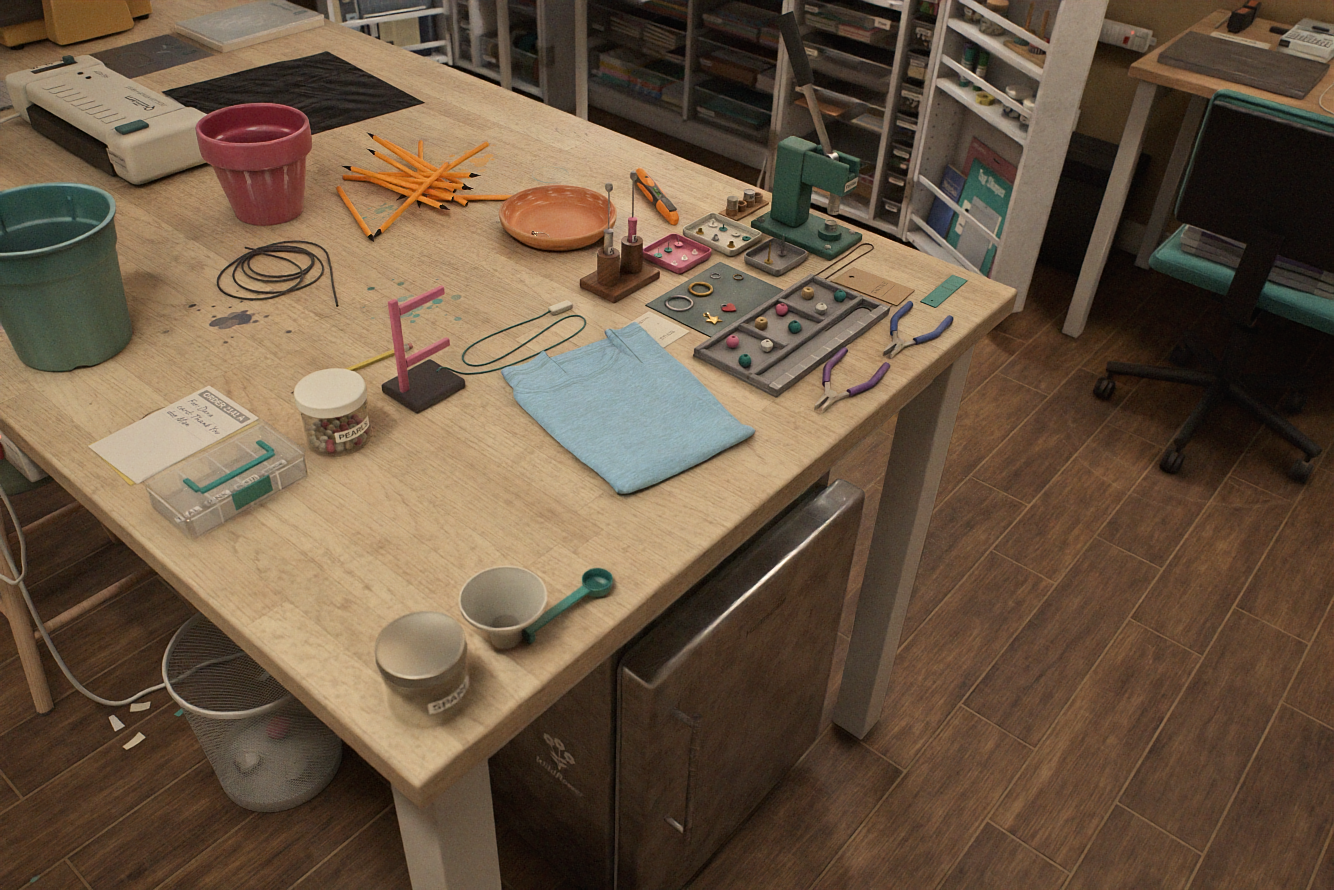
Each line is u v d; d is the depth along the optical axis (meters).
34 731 1.903
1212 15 2.894
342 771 1.867
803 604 1.542
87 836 1.753
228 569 0.988
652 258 1.441
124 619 2.108
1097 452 2.635
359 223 1.489
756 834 1.806
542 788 1.597
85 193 1.214
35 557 2.225
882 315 1.355
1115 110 3.270
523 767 1.607
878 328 1.346
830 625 1.679
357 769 1.871
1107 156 3.136
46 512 2.328
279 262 1.411
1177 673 2.109
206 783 1.838
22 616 1.840
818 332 1.320
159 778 1.841
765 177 3.520
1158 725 2.011
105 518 1.057
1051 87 2.572
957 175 3.100
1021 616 2.209
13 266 1.106
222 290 1.346
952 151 3.133
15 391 1.178
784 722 1.712
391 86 1.883
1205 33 2.773
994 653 2.130
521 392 1.194
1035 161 2.691
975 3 2.752
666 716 1.334
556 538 1.036
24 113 1.680
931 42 2.979
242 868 1.722
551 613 0.945
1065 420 2.730
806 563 1.479
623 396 1.201
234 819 1.788
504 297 1.367
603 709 1.360
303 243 1.452
